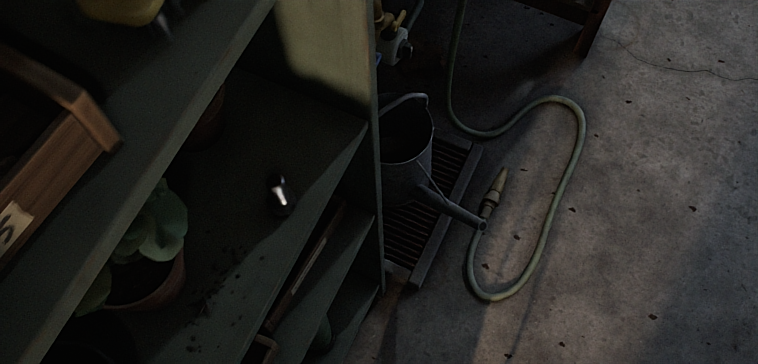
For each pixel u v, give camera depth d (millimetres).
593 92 1874
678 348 1607
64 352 649
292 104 860
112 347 745
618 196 1756
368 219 1141
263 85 871
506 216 1738
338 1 659
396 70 1907
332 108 857
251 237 793
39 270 385
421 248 1663
